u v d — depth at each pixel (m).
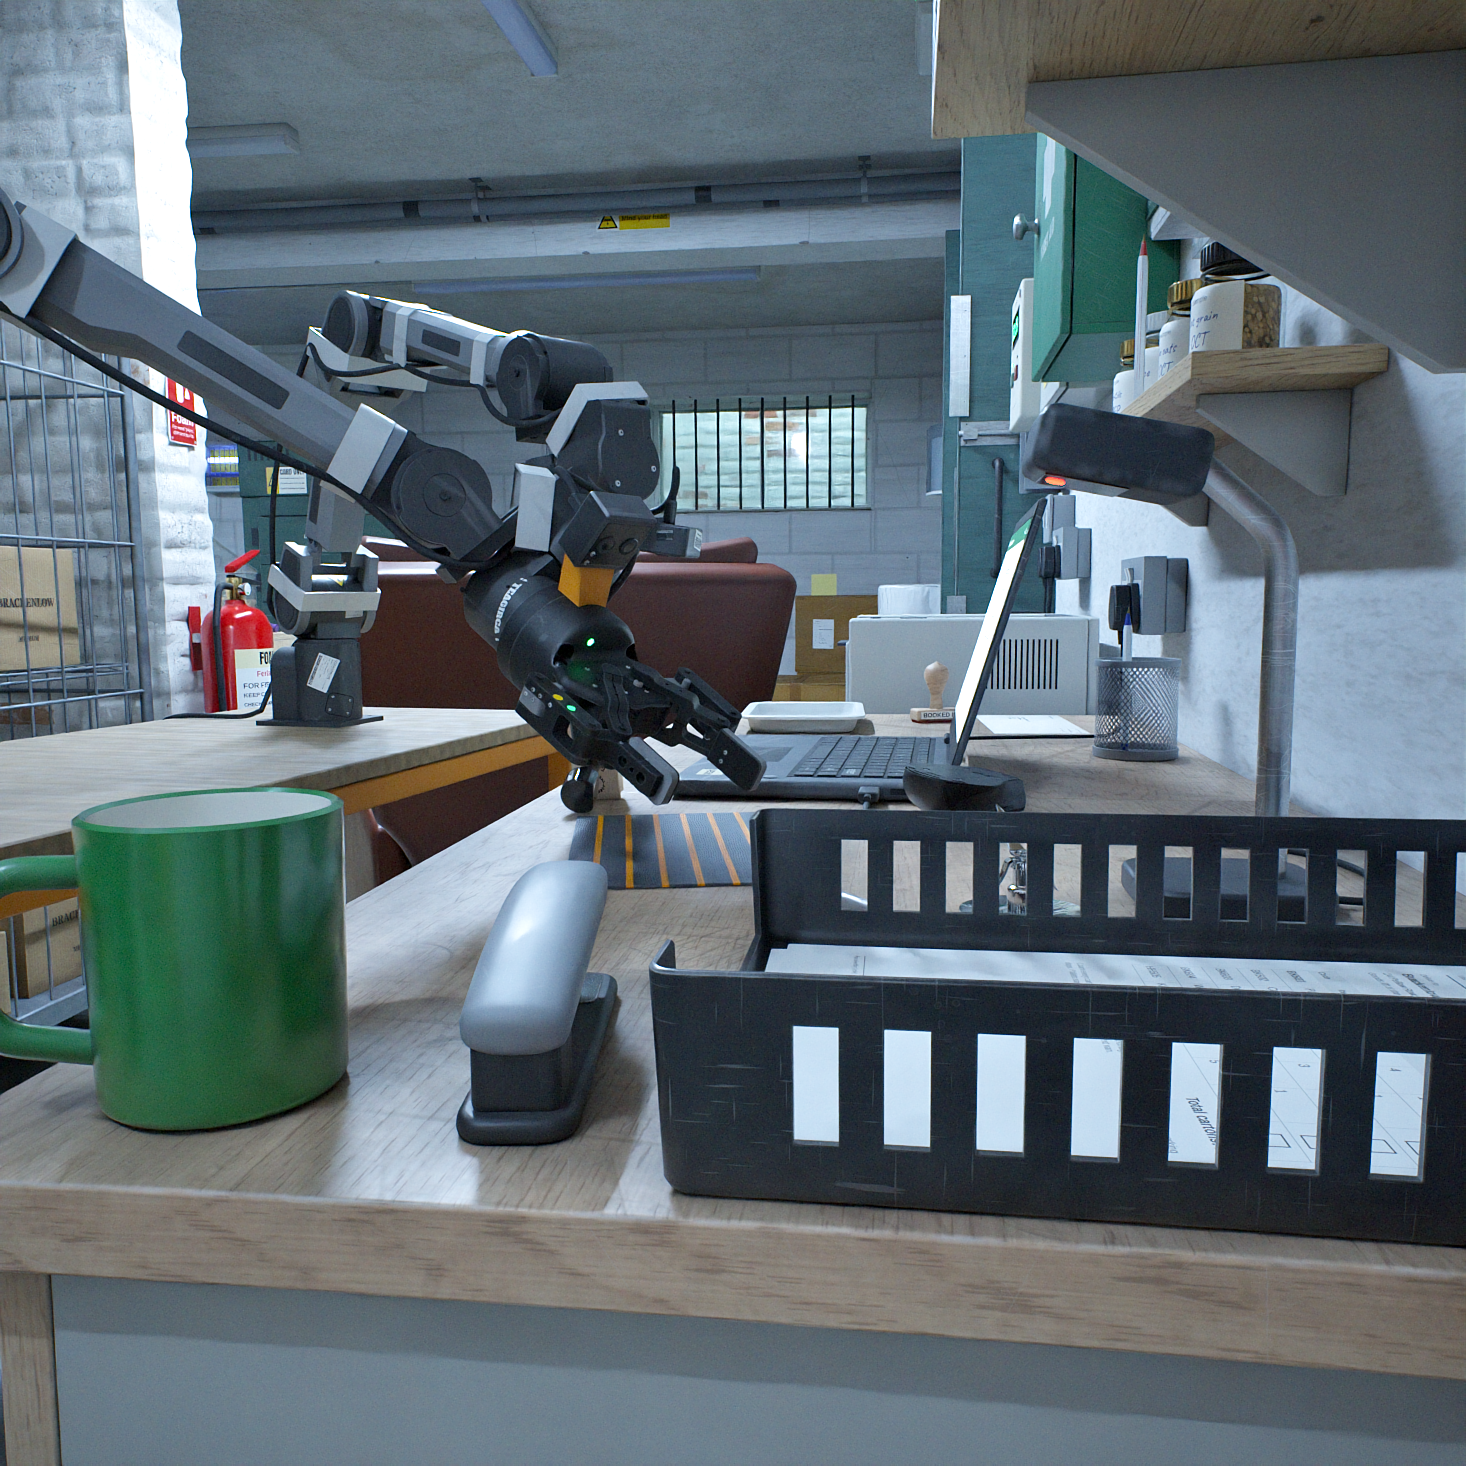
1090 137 0.675
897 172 4.097
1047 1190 0.322
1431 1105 0.305
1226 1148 0.314
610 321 6.304
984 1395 0.333
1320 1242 0.314
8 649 2.303
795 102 3.539
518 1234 0.334
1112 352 1.538
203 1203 0.346
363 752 1.034
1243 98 0.662
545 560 0.781
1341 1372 0.319
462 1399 0.355
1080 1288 0.314
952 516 3.712
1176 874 0.651
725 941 0.588
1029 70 0.662
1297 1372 0.321
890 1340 0.335
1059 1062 0.317
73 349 0.664
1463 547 0.687
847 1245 0.321
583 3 2.948
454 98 3.497
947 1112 0.323
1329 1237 0.317
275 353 6.844
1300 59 0.654
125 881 0.371
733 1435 0.345
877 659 1.760
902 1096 0.389
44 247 0.661
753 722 1.474
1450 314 0.660
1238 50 0.642
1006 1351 0.331
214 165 4.032
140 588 2.546
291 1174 0.355
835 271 5.371
